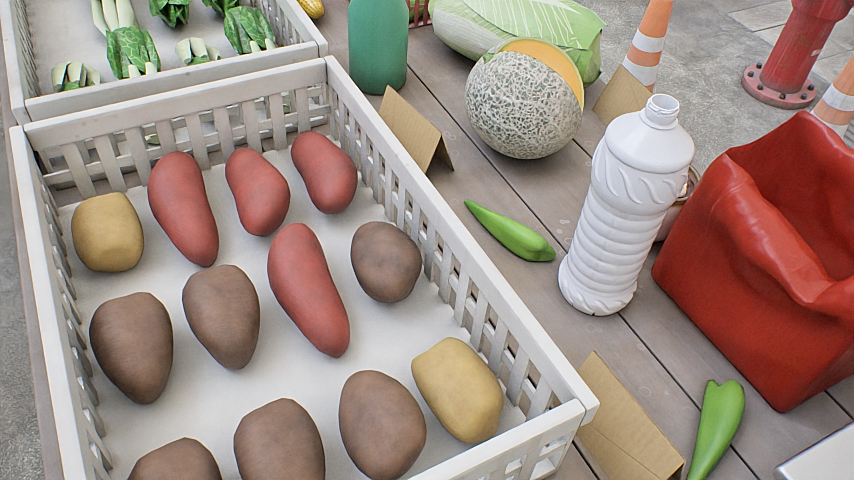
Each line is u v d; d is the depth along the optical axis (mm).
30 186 632
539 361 546
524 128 813
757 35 2711
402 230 760
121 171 835
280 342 665
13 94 730
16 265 1666
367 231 699
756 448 626
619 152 578
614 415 588
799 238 595
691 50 2591
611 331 712
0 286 1618
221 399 618
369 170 813
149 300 624
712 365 689
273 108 822
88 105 751
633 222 618
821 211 690
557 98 801
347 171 759
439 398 578
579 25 926
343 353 648
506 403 632
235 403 616
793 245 590
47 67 974
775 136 670
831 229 685
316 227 778
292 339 668
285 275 653
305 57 838
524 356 575
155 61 920
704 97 2367
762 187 748
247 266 731
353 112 777
